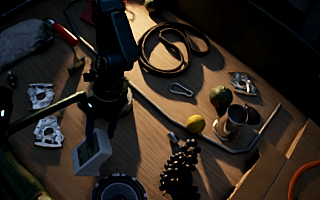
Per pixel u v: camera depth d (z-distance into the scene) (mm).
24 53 971
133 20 1215
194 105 989
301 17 1837
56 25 841
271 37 968
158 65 1073
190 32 1228
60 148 808
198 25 1227
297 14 1849
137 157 838
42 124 834
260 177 745
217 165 865
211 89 1047
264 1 2020
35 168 752
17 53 945
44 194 637
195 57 1135
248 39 1064
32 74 951
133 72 1032
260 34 1000
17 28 940
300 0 1739
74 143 827
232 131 874
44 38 970
